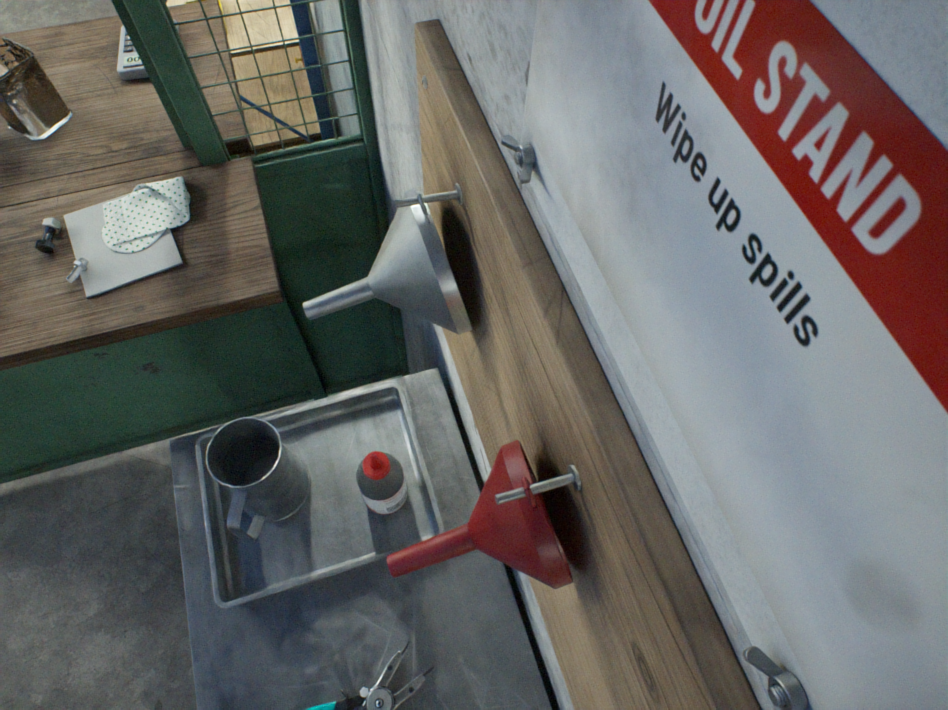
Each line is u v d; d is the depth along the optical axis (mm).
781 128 135
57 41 1142
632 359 242
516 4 318
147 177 996
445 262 471
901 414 124
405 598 833
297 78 2206
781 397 159
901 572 135
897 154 110
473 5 384
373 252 1361
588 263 259
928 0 98
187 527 869
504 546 393
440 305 490
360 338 1651
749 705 262
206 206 970
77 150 1018
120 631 1578
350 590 836
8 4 2731
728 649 271
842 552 152
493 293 448
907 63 104
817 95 123
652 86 178
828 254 131
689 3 153
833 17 115
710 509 212
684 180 175
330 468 910
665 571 286
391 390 951
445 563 855
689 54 158
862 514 142
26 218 950
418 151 709
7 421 1480
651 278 209
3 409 1435
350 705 765
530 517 373
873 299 123
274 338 1527
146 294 892
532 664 799
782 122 134
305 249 1285
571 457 366
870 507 139
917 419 120
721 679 266
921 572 129
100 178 991
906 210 111
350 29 889
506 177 396
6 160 1004
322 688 781
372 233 1307
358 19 880
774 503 174
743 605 207
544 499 464
